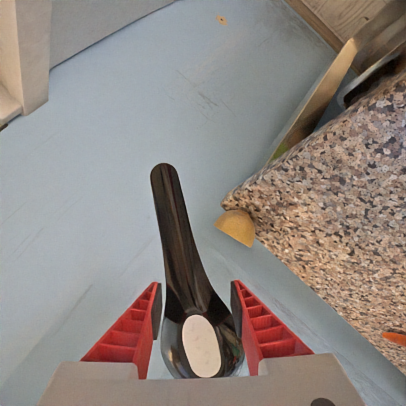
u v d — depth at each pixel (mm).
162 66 576
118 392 73
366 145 247
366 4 812
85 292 396
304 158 294
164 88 560
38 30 313
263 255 540
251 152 604
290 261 435
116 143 484
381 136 233
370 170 261
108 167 465
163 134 528
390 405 565
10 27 287
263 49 737
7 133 411
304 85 763
